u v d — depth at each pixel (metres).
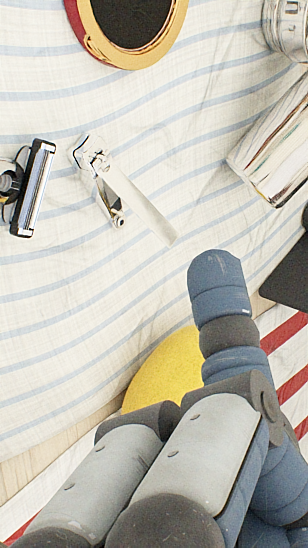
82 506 0.128
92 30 0.302
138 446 0.151
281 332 0.553
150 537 0.107
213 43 0.388
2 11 0.276
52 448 0.371
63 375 0.361
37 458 0.364
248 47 0.416
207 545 0.109
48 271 0.333
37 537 0.120
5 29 0.279
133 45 0.328
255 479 0.136
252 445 0.139
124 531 0.109
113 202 0.348
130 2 0.319
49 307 0.340
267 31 0.417
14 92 0.291
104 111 0.335
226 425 0.138
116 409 0.408
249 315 0.211
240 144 0.409
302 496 0.164
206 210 0.426
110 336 0.383
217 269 0.212
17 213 0.298
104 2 0.307
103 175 0.325
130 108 0.349
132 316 0.394
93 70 0.322
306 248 0.522
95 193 0.336
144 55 0.332
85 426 0.389
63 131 0.318
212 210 0.431
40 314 0.337
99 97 0.330
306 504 0.165
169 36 0.343
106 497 0.133
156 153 0.374
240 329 0.204
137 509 0.112
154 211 0.339
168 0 0.339
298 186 0.410
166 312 0.419
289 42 0.408
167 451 0.132
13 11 0.280
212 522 0.114
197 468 0.122
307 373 0.615
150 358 0.394
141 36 0.331
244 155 0.402
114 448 0.149
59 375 0.358
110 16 0.312
